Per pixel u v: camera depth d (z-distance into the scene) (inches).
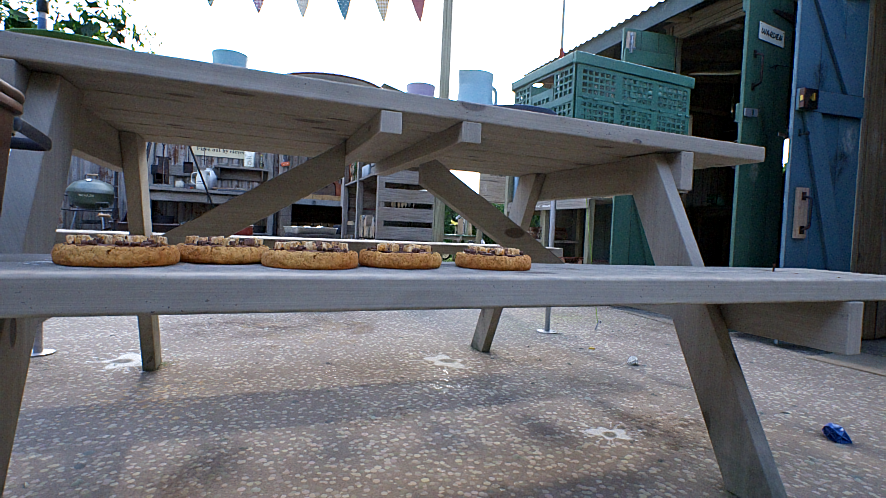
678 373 70.53
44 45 26.73
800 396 62.26
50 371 58.96
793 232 90.22
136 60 28.35
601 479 38.60
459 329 95.17
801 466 42.44
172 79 29.11
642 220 46.63
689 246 42.05
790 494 37.57
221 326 88.32
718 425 38.52
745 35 98.66
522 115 37.98
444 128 39.26
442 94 127.63
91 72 28.17
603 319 114.31
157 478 35.82
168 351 70.15
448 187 50.45
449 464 39.96
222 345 74.89
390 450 42.00
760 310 37.15
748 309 38.05
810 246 91.74
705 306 39.92
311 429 45.59
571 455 42.59
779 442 47.41
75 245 18.40
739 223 100.29
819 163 90.41
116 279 16.65
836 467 42.55
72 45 27.19
